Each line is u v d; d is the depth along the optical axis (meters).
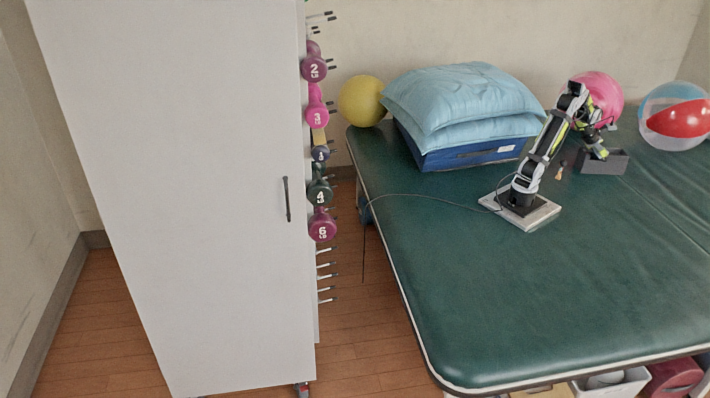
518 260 1.444
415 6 2.238
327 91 2.413
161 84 0.847
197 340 1.268
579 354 1.160
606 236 1.551
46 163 1.881
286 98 0.909
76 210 2.087
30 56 1.672
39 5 0.730
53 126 1.843
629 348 1.181
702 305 1.285
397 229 1.565
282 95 0.904
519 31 2.410
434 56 2.408
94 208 2.099
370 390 1.618
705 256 1.466
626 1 2.414
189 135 0.916
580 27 2.457
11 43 1.632
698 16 2.542
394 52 2.356
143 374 1.647
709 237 1.550
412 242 1.509
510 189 1.645
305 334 1.335
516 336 1.195
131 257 1.063
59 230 1.945
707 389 1.518
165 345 1.257
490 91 1.704
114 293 1.972
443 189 1.770
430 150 1.682
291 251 1.142
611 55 2.593
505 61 2.497
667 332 1.211
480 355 1.145
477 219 1.617
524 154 2.014
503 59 2.488
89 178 0.928
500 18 2.350
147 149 0.916
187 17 0.788
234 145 0.947
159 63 0.824
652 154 2.047
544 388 1.441
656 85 2.772
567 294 1.324
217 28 0.808
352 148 2.084
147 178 0.953
